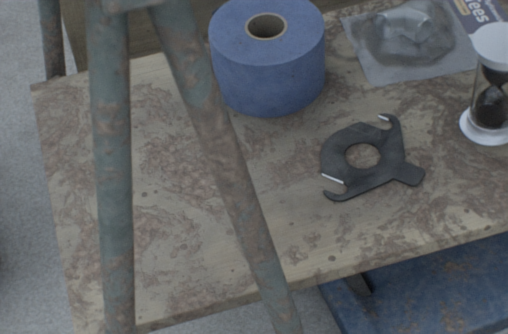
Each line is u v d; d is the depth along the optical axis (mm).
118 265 651
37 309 1151
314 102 978
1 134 1372
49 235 1232
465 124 936
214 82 556
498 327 1066
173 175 922
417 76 993
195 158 935
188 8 510
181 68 536
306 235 857
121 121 551
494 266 1102
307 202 885
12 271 1195
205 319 1123
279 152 932
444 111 955
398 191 885
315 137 943
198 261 846
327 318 1110
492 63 846
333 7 1489
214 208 888
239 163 613
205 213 885
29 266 1199
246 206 644
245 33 948
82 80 1031
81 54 1322
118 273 658
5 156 1340
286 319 769
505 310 1059
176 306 814
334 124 954
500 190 877
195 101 557
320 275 830
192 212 887
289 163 921
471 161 905
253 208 651
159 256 853
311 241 852
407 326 1054
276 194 894
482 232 855
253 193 644
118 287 670
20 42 1519
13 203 1276
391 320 1062
